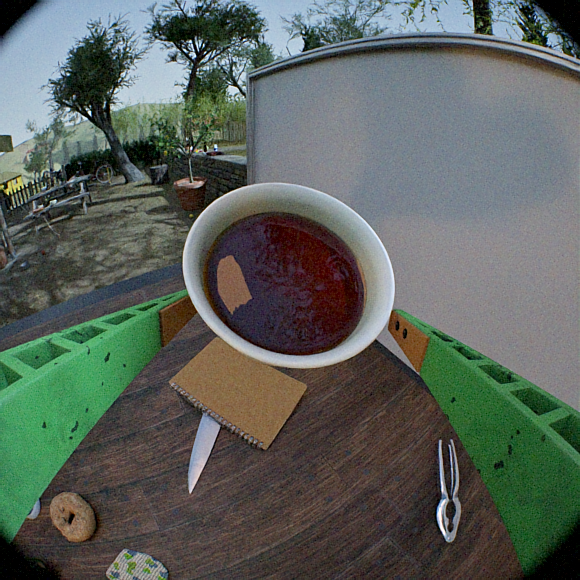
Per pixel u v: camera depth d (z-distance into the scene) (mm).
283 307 101
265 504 275
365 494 283
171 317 77
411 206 382
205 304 81
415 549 191
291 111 541
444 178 313
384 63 299
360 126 404
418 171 347
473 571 120
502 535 153
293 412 409
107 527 192
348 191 492
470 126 243
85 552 135
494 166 239
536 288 233
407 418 388
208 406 390
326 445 357
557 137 141
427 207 357
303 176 595
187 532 223
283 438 368
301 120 526
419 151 330
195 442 347
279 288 105
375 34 14705
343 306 107
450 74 224
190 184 3428
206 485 292
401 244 426
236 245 111
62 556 104
